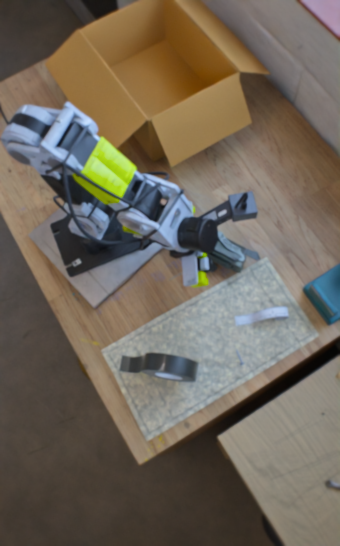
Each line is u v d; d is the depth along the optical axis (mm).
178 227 799
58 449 1742
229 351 924
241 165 1068
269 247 996
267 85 1140
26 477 1714
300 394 939
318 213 1015
